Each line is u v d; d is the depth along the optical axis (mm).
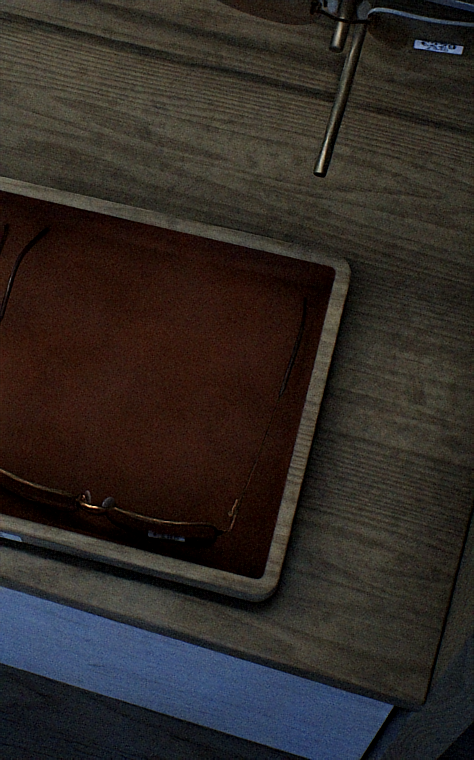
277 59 1171
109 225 1131
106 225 1131
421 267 1119
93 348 1112
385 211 1132
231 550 1067
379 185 1138
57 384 1106
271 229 1134
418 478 1078
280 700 1395
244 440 1087
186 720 1671
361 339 1107
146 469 1086
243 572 1062
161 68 1175
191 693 1505
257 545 1066
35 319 1121
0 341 1118
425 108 1152
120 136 1162
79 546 1052
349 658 1048
